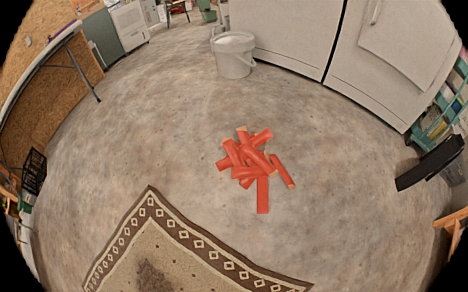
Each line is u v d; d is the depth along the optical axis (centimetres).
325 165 55.6
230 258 38.3
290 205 48.4
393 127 63.5
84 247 32.6
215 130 67.9
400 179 41.6
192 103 78.6
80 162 60.1
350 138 61.9
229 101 77.8
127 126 73.0
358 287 23.4
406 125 51.2
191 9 299.0
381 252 29.2
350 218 42.0
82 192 49.5
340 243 37.3
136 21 120.3
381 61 44.3
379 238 33.4
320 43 62.6
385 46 35.9
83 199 47.4
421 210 31.0
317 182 52.1
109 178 55.3
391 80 45.9
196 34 150.3
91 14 68.3
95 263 29.0
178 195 52.1
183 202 50.6
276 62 90.4
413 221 30.2
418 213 31.1
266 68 95.1
